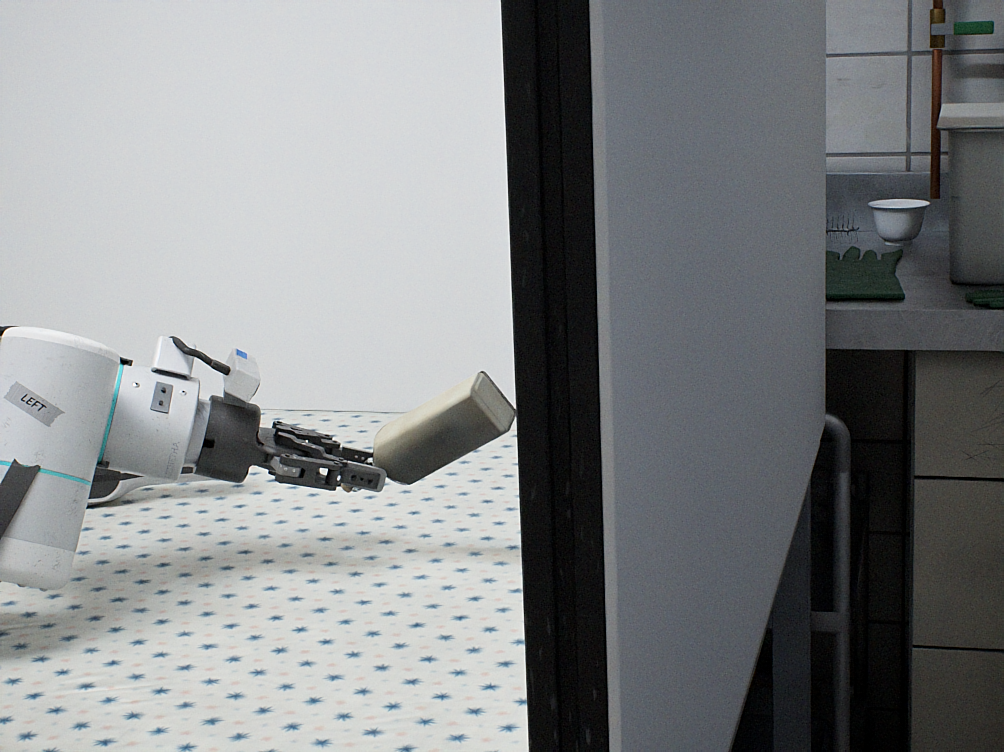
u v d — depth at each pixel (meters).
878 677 2.938
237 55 2.209
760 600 1.468
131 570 1.703
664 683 0.993
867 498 2.718
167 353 1.646
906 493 2.861
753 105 1.357
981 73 2.693
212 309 2.293
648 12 0.905
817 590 2.389
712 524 1.175
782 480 1.632
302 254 2.246
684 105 1.026
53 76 2.274
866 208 2.762
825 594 2.373
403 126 2.178
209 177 2.254
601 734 0.869
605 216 0.812
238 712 1.368
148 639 1.525
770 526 1.536
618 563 0.853
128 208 2.290
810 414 1.922
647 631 0.936
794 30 1.666
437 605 1.579
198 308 2.297
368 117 2.186
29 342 1.506
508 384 2.219
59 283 2.337
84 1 2.242
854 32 2.722
